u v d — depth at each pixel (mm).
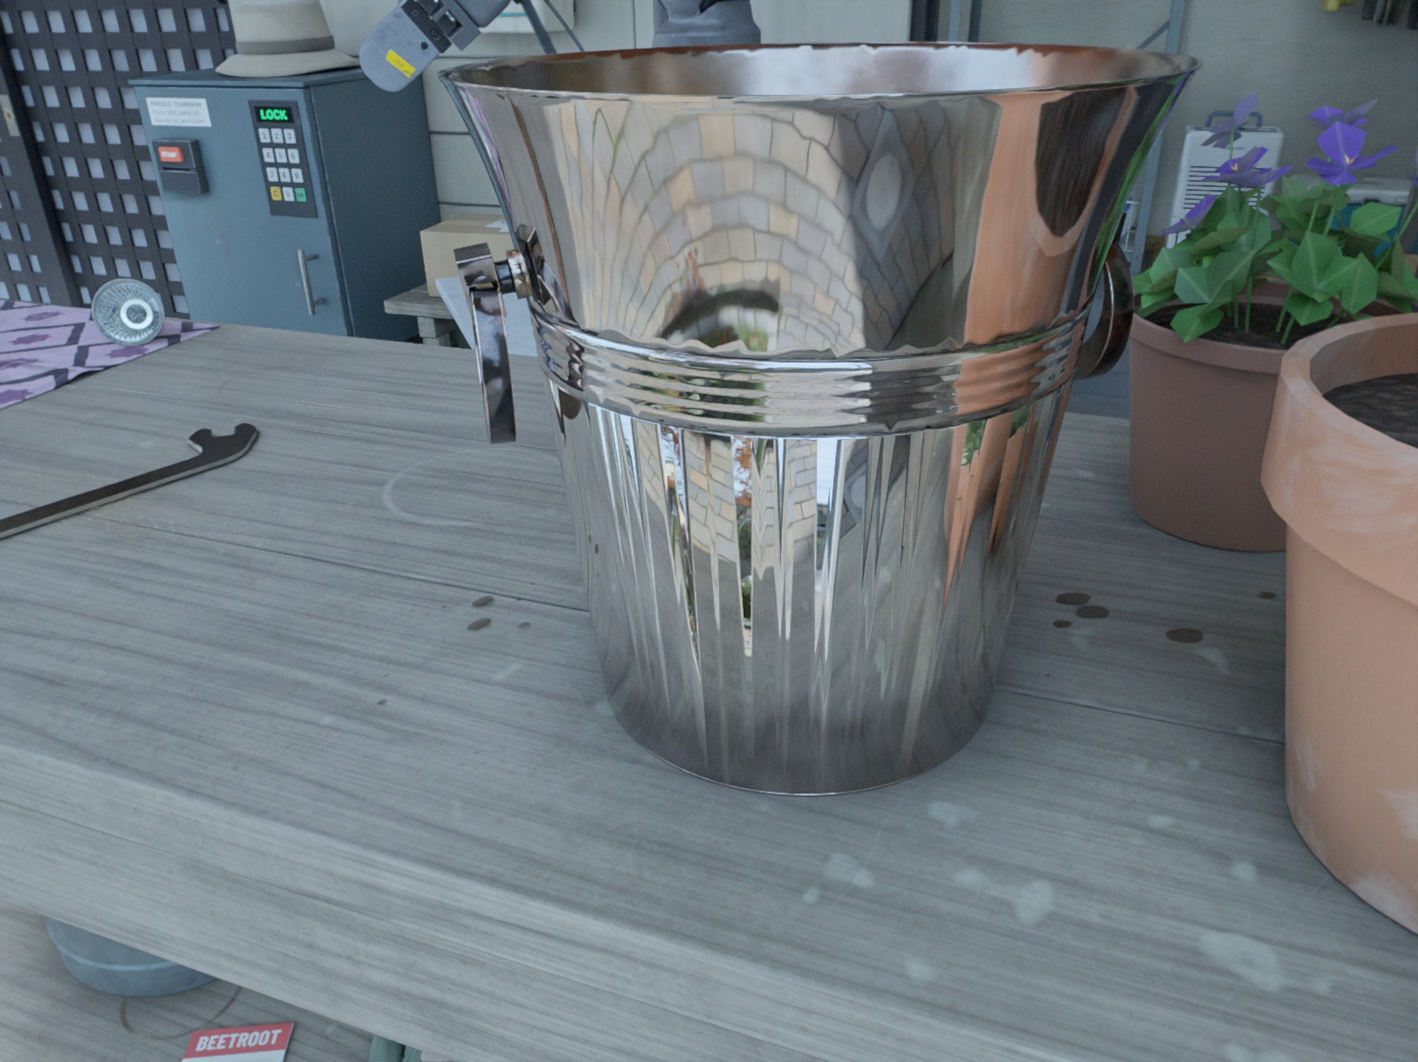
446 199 2427
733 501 292
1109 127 249
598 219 262
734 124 229
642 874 321
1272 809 341
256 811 349
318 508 552
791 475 284
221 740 382
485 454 612
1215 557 488
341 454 616
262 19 2076
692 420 283
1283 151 3900
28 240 3017
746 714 334
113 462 612
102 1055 838
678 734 353
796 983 287
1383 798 283
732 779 352
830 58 409
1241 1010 275
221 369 759
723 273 256
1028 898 310
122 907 439
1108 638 430
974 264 257
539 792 354
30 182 2904
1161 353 470
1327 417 260
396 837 337
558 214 271
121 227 2909
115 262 2984
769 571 302
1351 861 304
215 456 606
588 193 258
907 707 336
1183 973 285
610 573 338
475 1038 387
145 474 585
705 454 287
